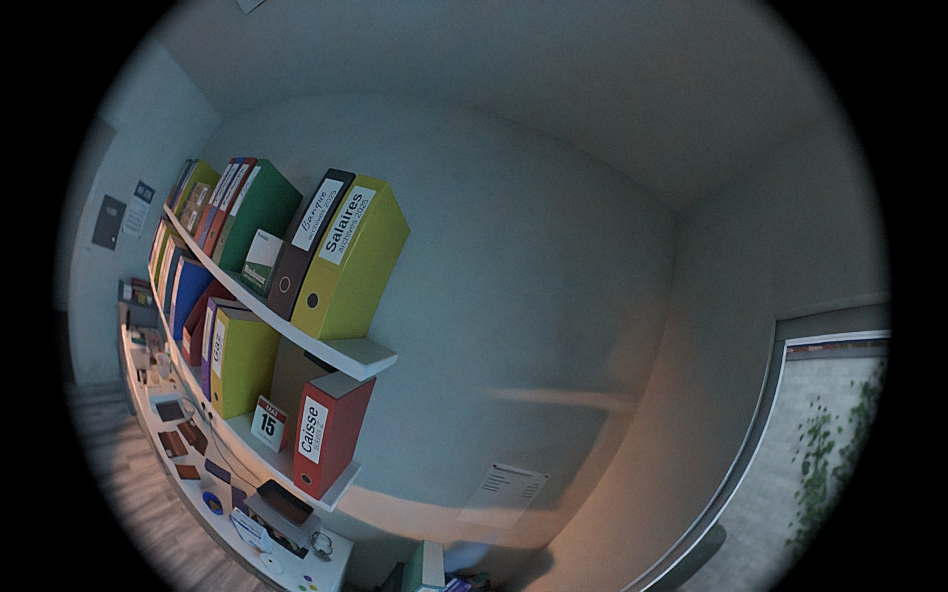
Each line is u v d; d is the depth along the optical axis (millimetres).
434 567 434
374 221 482
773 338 230
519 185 800
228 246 444
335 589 226
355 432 612
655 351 768
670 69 245
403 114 816
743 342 349
